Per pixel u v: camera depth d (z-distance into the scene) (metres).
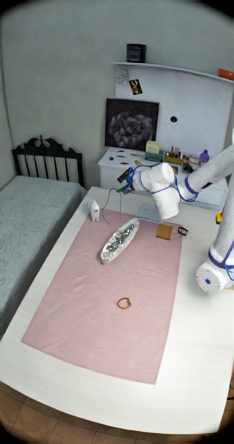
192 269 1.158
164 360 0.791
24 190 2.416
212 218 1.472
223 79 1.226
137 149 1.976
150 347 0.843
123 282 1.108
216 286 0.825
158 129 1.859
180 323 0.925
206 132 1.721
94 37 1.405
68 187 2.439
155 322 0.937
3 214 2.103
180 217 1.478
